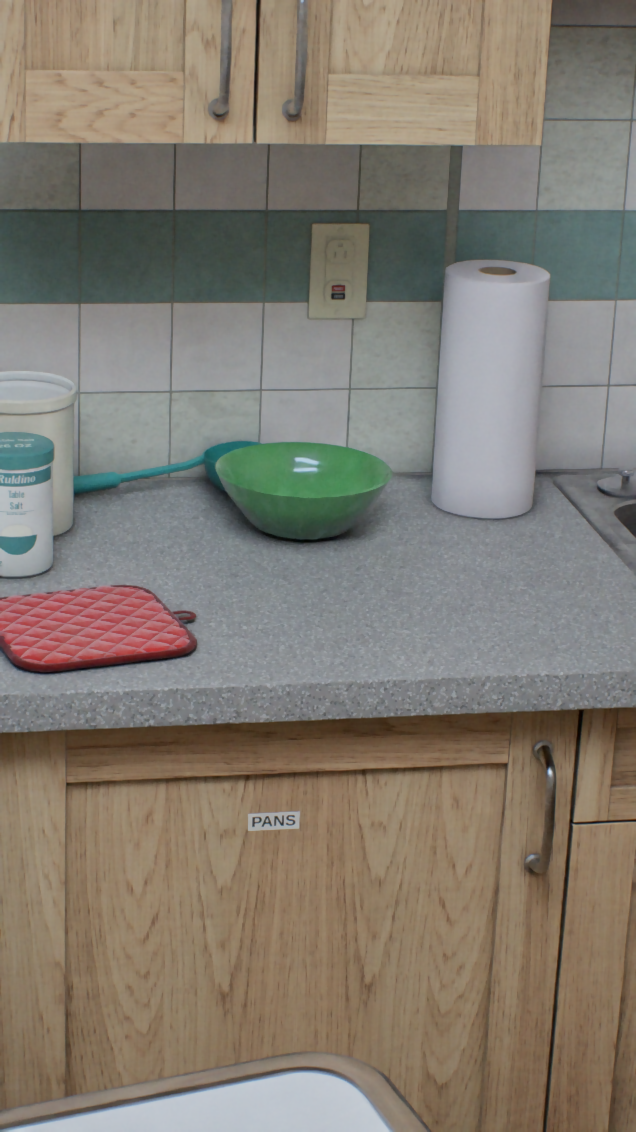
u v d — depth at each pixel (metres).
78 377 2.699
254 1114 1.365
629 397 2.836
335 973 2.379
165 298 2.684
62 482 2.545
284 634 2.317
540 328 2.622
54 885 2.274
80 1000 2.334
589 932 2.409
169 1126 1.350
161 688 2.178
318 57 2.287
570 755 2.331
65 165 2.609
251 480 2.655
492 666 2.260
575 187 2.729
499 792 2.340
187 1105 1.371
